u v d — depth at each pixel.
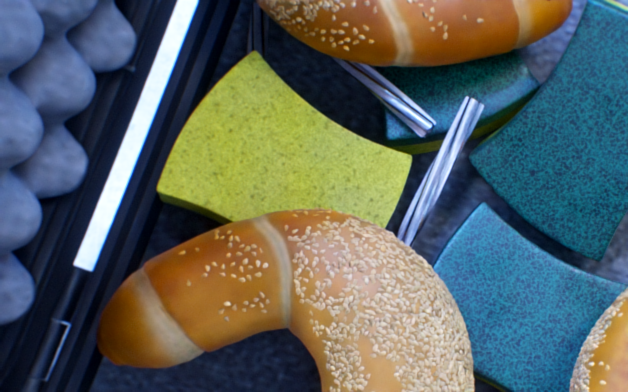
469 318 0.400
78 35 0.387
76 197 0.402
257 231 0.367
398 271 0.358
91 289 0.405
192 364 0.423
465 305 0.401
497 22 0.385
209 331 0.369
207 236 0.374
